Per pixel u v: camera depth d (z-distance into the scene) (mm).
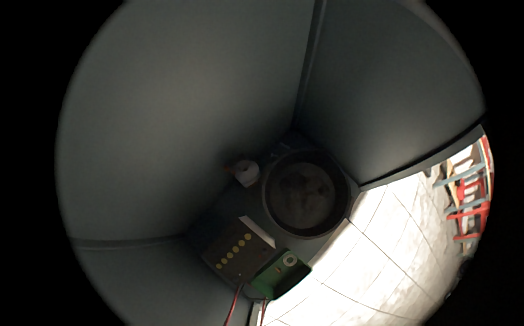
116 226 147
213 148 343
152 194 236
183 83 157
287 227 531
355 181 642
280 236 553
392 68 184
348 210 495
